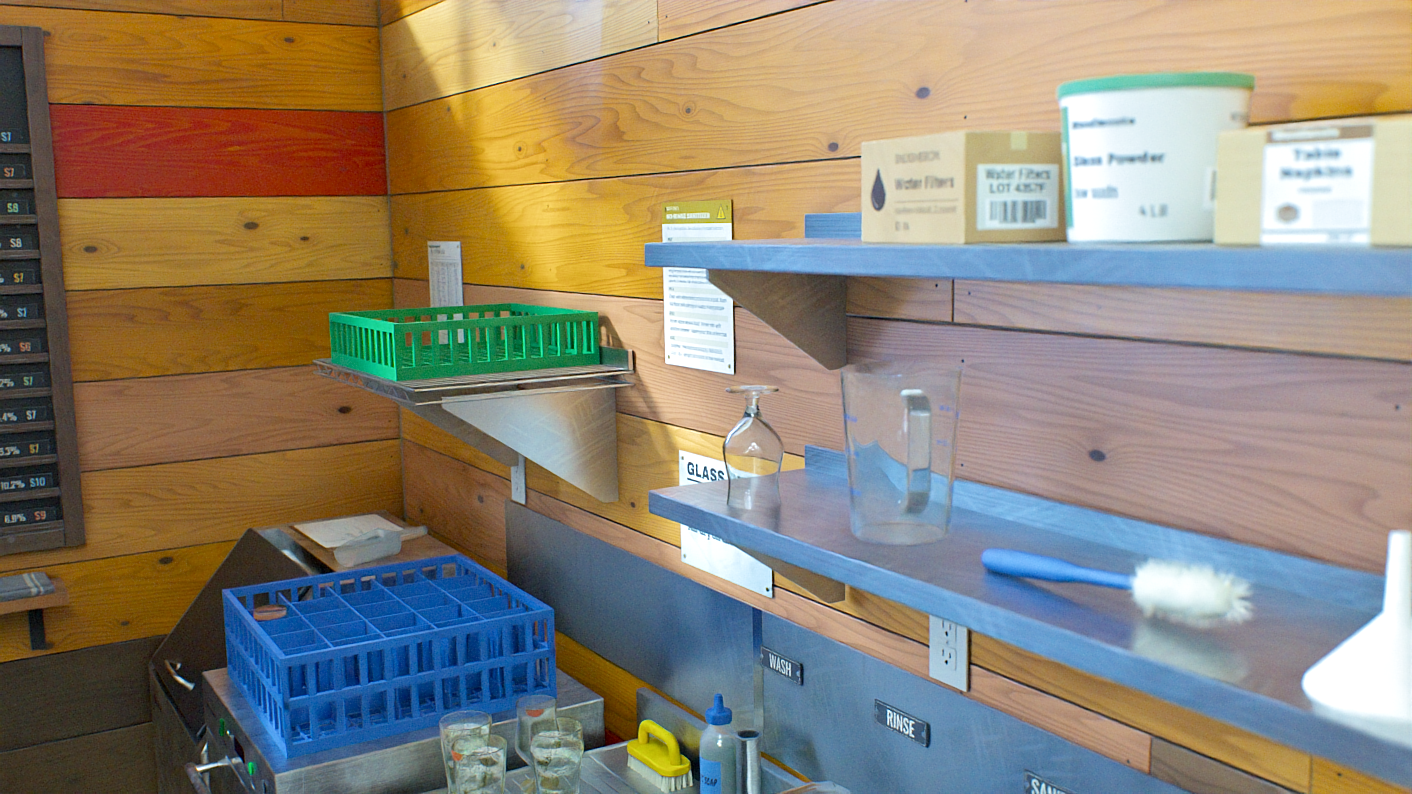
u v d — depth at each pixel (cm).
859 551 145.1
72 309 312.7
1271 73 125.7
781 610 206.2
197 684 288.9
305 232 339.5
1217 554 133.5
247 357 335.2
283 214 336.2
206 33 322.1
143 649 329.3
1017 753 162.7
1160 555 139.7
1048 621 118.9
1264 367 129.0
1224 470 133.9
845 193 183.0
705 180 214.0
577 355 246.3
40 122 301.5
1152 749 145.2
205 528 334.2
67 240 310.6
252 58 328.3
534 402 239.0
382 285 351.7
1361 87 118.2
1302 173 96.6
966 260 123.4
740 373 210.1
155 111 317.9
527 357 241.2
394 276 352.0
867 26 176.1
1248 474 131.6
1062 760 156.2
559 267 264.0
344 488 352.1
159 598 330.0
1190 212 112.6
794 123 192.0
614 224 242.3
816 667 198.2
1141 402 142.2
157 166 319.4
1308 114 122.8
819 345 183.1
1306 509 126.4
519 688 248.9
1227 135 101.1
